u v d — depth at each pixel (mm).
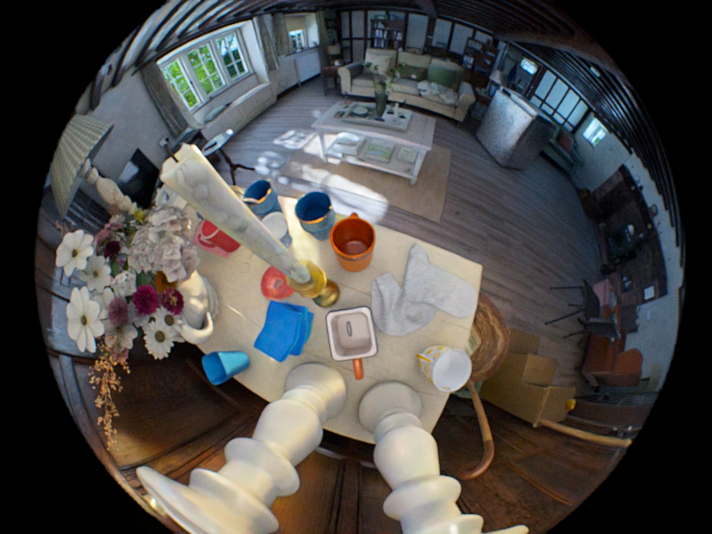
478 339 881
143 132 621
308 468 193
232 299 374
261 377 318
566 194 1732
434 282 376
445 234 1395
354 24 1771
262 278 368
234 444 79
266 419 138
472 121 2132
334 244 331
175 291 184
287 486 64
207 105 1388
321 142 1361
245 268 399
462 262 401
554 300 1180
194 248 225
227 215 71
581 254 1352
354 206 1476
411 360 335
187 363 301
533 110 840
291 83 2391
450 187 1564
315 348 344
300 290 218
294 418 150
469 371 250
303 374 286
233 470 51
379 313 361
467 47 1525
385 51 1502
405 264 400
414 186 1539
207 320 262
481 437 385
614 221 1121
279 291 358
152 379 156
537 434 310
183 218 245
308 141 1786
